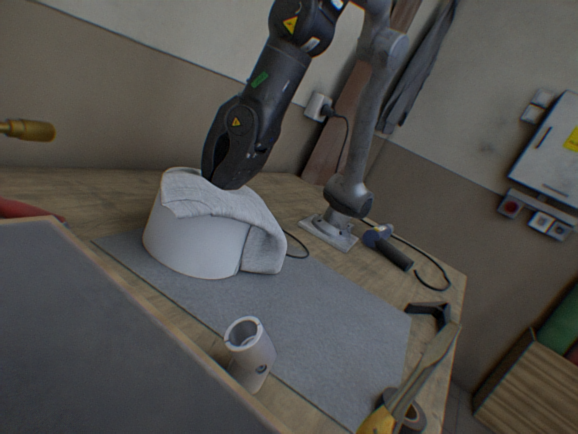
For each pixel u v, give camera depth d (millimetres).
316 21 457
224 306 484
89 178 651
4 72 513
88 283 333
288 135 1264
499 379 1975
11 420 210
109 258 475
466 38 2056
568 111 1747
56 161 642
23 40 512
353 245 948
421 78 1843
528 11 1915
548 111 1917
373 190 2377
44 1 508
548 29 1884
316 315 562
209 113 890
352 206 876
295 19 451
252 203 514
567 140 1758
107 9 580
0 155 564
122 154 747
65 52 563
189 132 869
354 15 1204
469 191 2122
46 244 356
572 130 1746
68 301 305
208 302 477
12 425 208
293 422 368
